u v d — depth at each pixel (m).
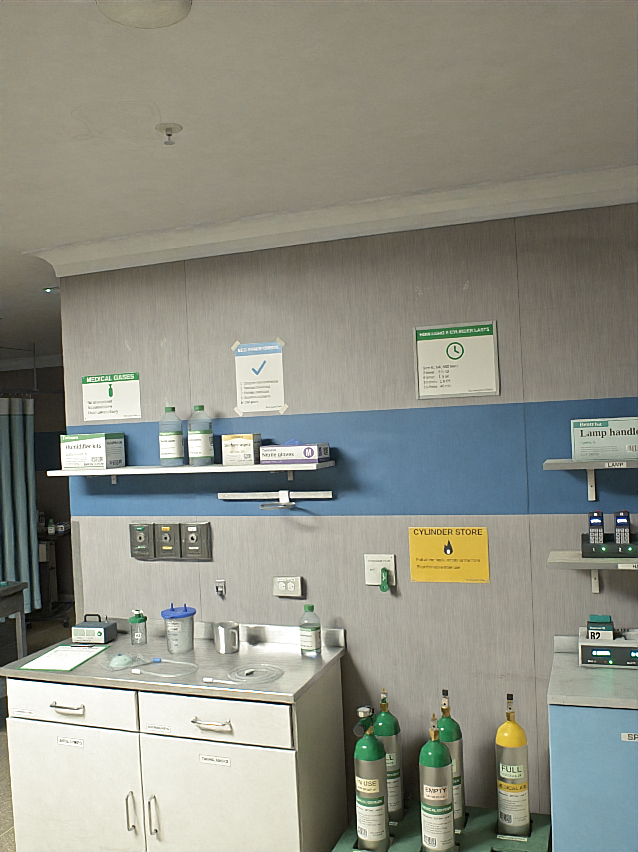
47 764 2.902
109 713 2.800
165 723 2.721
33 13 1.479
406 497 2.973
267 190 2.722
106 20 1.524
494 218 2.829
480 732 2.892
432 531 2.938
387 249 2.980
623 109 2.107
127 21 1.469
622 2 1.537
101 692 2.810
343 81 1.866
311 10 1.529
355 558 3.047
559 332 2.771
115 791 2.800
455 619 2.917
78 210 2.843
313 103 1.989
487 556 2.869
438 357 2.918
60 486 8.056
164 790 2.729
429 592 2.949
